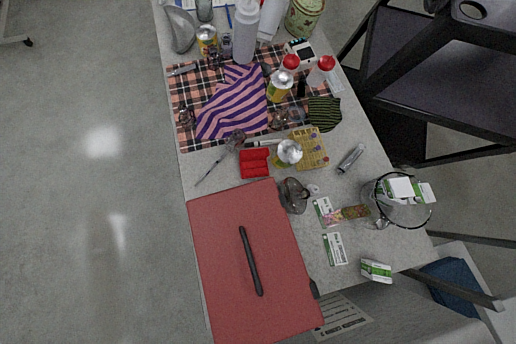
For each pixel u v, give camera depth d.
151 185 1.416
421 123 1.361
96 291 1.211
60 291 1.212
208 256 0.453
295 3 0.795
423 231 0.644
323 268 0.611
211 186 0.690
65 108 1.612
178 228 1.325
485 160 1.474
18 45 1.819
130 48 1.808
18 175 1.439
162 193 1.398
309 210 0.665
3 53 1.790
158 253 1.278
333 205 0.670
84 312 1.179
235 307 0.422
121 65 1.748
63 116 1.589
